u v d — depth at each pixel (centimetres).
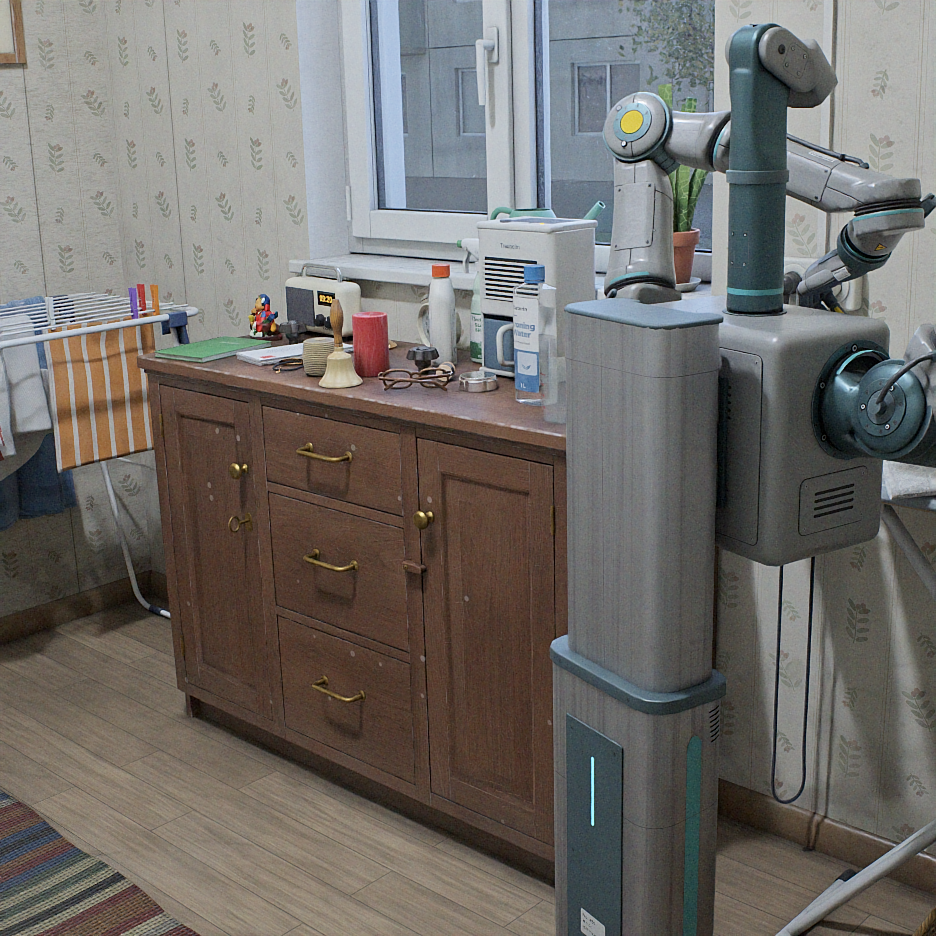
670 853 140.2
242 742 295.8
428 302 270.8
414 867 245.4
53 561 363.2
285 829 259.5
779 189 137.8
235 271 330.3
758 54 133.9
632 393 131.2
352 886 239.9
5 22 326.6
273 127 309.0
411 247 303.8
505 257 242.9
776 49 133.4
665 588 133.9
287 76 301.9
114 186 358.5
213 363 273.4
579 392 138.8
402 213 300.4
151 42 334.0
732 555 247.0
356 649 257.3
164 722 306.4
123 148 352.1
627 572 136.8
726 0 223.0
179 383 278.7
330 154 309.6
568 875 153.4
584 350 136.9
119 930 226.6
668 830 139.4
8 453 299.3
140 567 385.0
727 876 239.4
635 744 138.0
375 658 253.9
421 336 274.9
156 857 250.6
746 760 254.9
